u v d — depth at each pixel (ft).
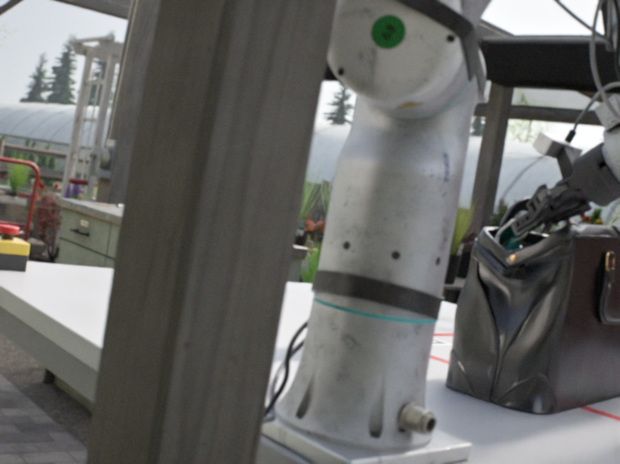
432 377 3.874
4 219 27.469
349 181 2.472
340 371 2.434
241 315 1.898
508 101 19.986
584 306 3.549
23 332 3.987
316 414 2.436
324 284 2.487
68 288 4.525
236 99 1.798
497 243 3.644
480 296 3.677
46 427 10.353
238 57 1.784
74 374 3.512
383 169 2.407
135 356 1.880
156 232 1.863
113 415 1.934
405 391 2.455
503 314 3.597
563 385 3.506
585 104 26.859
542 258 3.454
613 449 3.002
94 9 23.130
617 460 2.849
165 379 1.793
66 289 4.481
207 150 1.772
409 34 2.167
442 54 2.142
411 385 2.471
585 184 3.302
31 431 10.075
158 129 1.906
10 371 12.591
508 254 3.542
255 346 1.939
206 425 1.876
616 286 3.804
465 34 2.147
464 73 2.327
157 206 1.871
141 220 1.920
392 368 2.428
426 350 2.512
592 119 28.873
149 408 1.813
